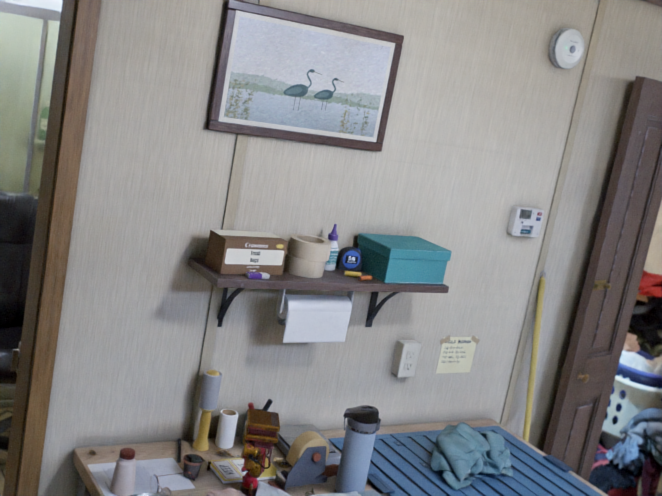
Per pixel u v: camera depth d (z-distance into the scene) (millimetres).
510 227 2959
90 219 2249
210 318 2490
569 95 2956
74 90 2134
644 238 3230
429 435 2884
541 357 3223
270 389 2663
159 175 2311
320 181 2560
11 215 3797
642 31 3047
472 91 2749
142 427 2480
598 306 3128
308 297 2496
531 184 2975
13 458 2367
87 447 2396
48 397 2305
